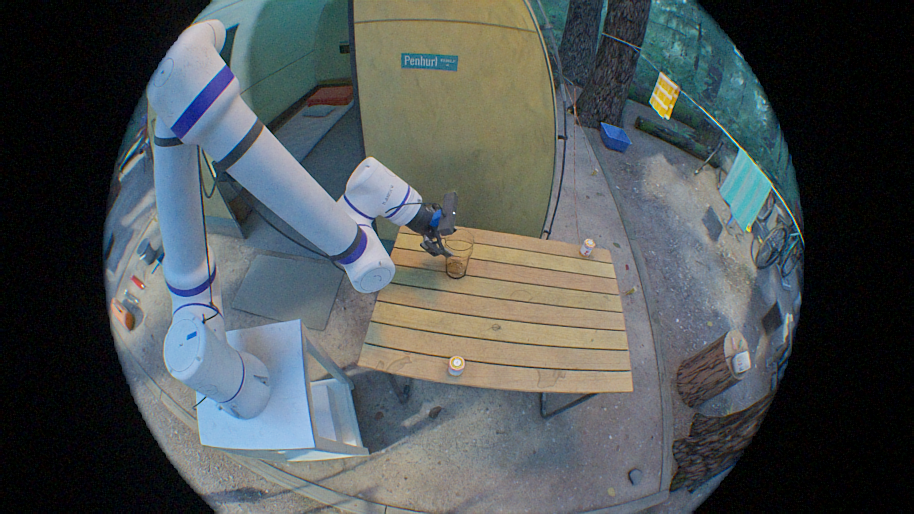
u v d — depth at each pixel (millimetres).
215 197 1548
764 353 1391
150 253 1571
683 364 1409
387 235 1636
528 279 952
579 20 3742
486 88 949
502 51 832
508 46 814
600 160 2848
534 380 740
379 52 872
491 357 779
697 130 3984
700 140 3953
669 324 1637
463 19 752
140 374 983
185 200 376
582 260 1019
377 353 764
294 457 937
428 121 1079
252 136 306
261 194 369
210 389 434
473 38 804
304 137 2749
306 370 715
